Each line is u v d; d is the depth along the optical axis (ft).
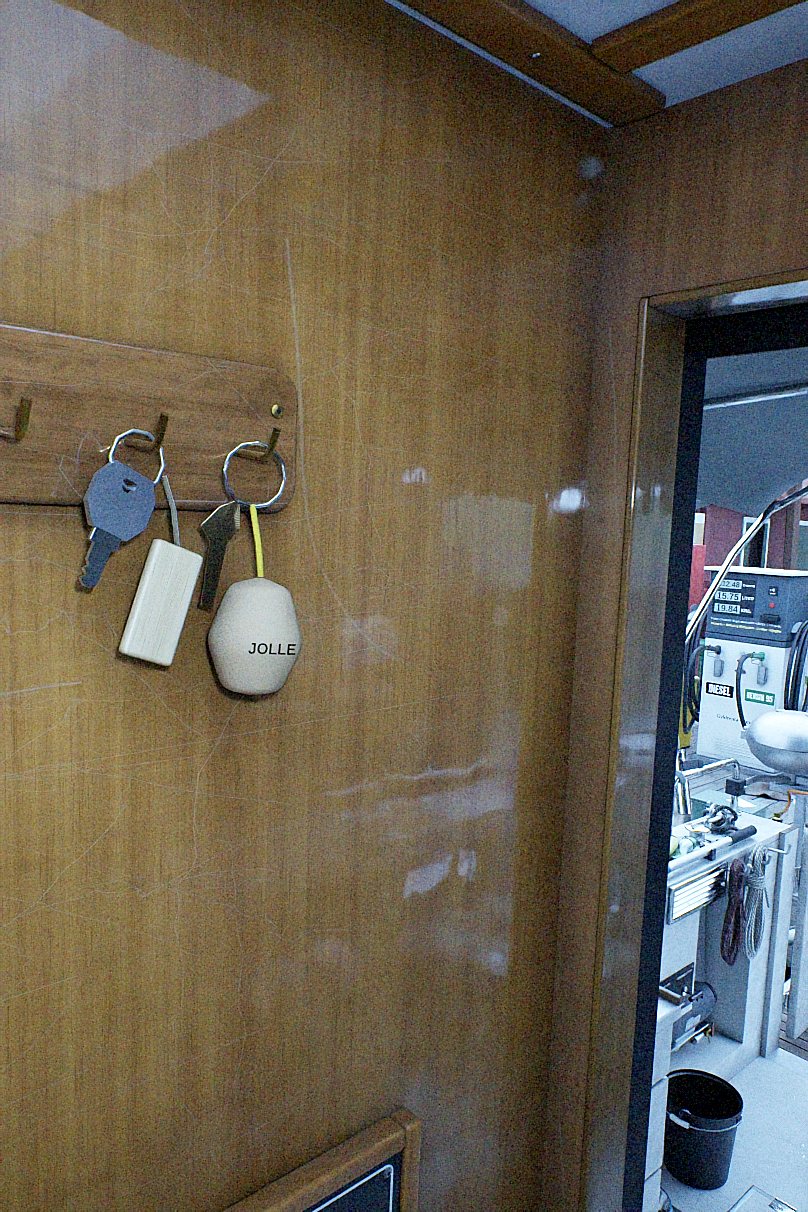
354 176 1.275
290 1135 1.388
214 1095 1.280
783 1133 8.621
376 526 1.375
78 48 0.997
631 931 1.796
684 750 9.736
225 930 1.263
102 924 1.132
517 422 1.574
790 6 1.253
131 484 1.057
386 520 1.388
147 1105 1.206
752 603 21.070
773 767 10.343
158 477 1.032
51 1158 1.119
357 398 1.322
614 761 1.693
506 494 1.575
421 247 1.376
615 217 1.654
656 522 1.697
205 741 1.207
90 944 1.124
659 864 1.890
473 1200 1.731
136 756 1.139
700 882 8.390
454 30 1.349
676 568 1.808
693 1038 9.277
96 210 1.030
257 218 1.175
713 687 21.903
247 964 1.296
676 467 1.767
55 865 1.081
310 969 1.380
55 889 1.084
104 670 1.097
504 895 1.695
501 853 1.675
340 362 1.294
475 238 1.454
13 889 1.049
